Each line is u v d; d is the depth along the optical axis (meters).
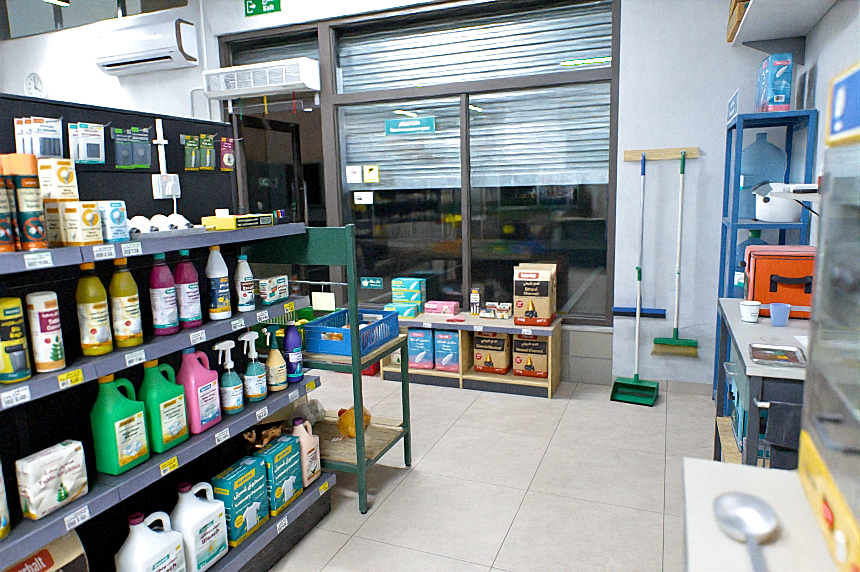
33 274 1.590
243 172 5.119
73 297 1.841
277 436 2.438
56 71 5.660
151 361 1.767
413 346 4.291
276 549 2.235
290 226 2.321
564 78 3.953
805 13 2.782
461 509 2.590
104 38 5.067
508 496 2.689
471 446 3.219
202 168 2.184
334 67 4.632
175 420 1.826
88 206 1.553
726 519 0.877
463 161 4.323
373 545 2.345
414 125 4.456
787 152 3.432
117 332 1.689
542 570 2.165
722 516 0.880
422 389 4.158
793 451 1.713
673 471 2.881
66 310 1.822
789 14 2.792
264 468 2.175
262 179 5.386
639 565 2.179
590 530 2.407
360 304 4.871
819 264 0.902
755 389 1.764
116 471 1.646
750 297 2.407
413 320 4.202
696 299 3.821
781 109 3.001
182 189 2.236
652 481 2.790
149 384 1.766
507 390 4.020
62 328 1.812
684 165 3.672
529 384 3.942
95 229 1.574
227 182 2.460
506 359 4.114
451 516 2.537
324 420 3.023
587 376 4.178
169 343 1.776
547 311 3.882
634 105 3.775
